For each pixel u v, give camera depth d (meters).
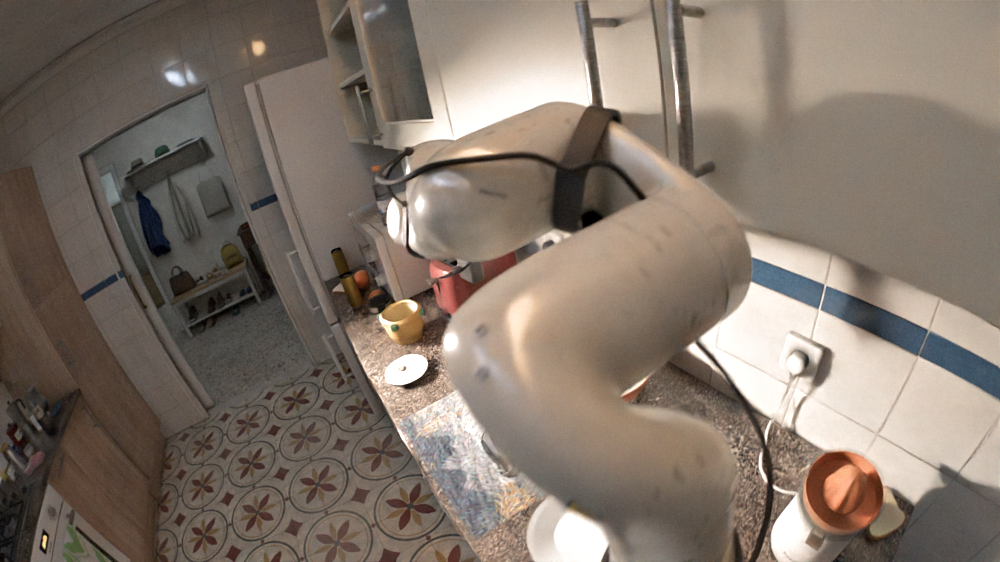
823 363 0.568
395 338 1.178
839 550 0.367
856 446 0.530
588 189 0.252
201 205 3.432
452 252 0.251
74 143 1.309
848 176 0.202
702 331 0.192
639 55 0.310
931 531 0.360
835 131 0.198
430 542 1.478
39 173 1.184
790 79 0.209
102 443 1.323
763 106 0.238
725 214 0.185
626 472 0.137
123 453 1.490
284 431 2.173
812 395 0.606
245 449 2.055
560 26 0.368
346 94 1.469
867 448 0.507
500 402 0.149
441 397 0.979
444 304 1.226
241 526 1.559
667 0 0.220
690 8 0.228
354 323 1.363
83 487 0.988
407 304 1.246
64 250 1.441
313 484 1.805
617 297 0.168
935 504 0.360
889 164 0.171
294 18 1.873
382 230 1.326
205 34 1.604
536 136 0.236
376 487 1.766
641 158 0.218
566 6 0.347
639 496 0.138
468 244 0.241
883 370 0.458
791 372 0.601
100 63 1.246
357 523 1.587
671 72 0.292
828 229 0.231
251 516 1.619
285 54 1.938
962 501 0.301
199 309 3.731
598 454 0.137
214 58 1.699
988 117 0.092
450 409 0.937
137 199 2.913
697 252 0.178
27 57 0.709
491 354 0.158
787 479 0.581
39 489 0.652
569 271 0.175
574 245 0.188
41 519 0.575
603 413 0.146
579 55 0.368
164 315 4.217
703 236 0.180
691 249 0.178
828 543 0.363
